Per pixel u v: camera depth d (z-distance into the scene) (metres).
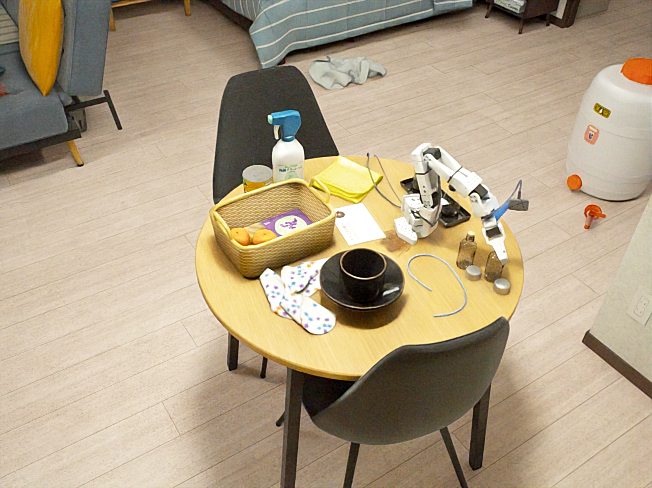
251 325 1.353
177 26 4.330
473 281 1.472
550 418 2.040
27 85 2.814
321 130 2.111
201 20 4.419
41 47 2.654
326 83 3.720
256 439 1.956
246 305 1.396
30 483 1.831
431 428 1.379
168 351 2.207
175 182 2.963
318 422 1.395
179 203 2.843
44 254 2.566
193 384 2.105
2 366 2.141
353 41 4.208
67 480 1.840
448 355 1.158
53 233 2.666
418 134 3.342
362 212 1.654
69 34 2.656
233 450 1.926
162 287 2.442
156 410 2.026
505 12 4.672
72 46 2.655
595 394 2.116
